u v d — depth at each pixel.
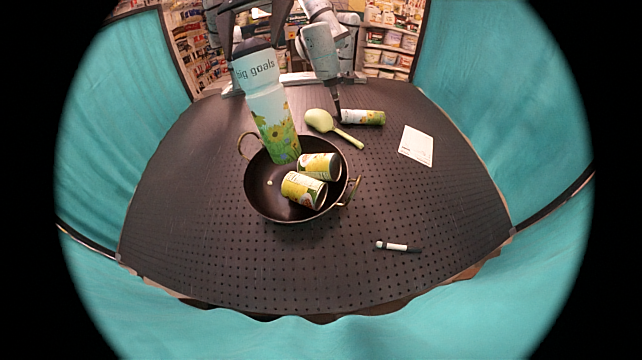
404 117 0.685
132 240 0.300
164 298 0.192
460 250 0.328
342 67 0.828
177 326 0.091
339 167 0.430
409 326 0.165
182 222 0.380
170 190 0.449
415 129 0.632
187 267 0.302
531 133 0.218
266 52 0.143
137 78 0.337
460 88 0.585
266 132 0.225
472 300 0.125
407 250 0.337
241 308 0.265
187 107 0.882
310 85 0.881
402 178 0.477
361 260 0.343
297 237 0.377
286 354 0.108
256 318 0.628
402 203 0.426
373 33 1.593
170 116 0.722
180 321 0.109
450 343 0.072
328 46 0.376
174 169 0.512
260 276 0.317
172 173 0.500
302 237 0.377
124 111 0.311
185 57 1.221
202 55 1.607
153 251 0.303
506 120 0.342
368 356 0.096
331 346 0.149
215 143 0.590
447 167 0.506
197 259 0.322
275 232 0.383
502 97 0.330
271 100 0.188
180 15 0.755
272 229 0.387
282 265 0.336
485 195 0.427
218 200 0.432
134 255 0.269
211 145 0.584
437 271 0.306
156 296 0.173
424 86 0.896
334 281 0.316
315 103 0.738
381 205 0.425
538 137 0.187
